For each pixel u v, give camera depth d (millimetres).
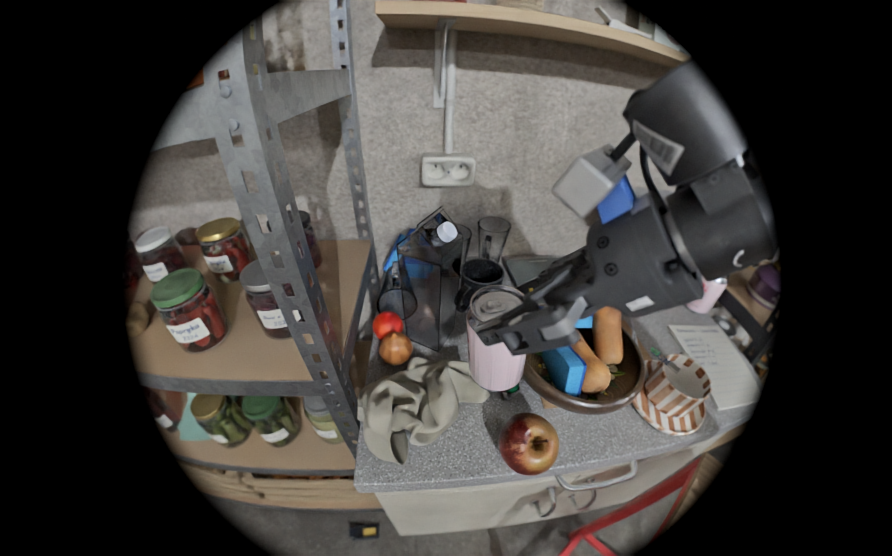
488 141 611
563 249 810
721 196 125
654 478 696
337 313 494
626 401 393
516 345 207
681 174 134
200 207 627
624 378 463
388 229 721
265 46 450
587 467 392
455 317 597
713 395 451
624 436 407
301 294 289
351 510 882
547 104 571
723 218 126
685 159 127
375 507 883
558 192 157
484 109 569
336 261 618
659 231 146
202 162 564
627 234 161
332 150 590
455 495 517
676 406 400
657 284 153
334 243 677
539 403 452
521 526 949
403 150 607
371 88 525
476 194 684
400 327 529
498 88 546
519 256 796
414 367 466
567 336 170
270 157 213
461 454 386
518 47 501
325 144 581
